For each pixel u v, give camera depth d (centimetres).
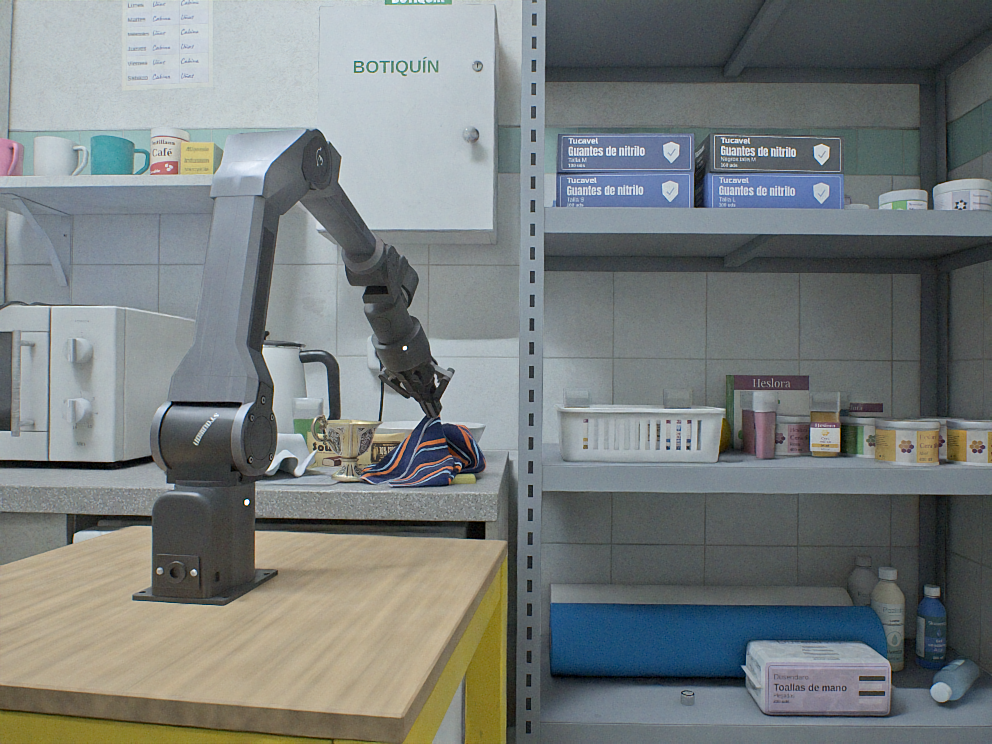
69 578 61.9
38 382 118.7
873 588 148.7
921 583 156.8
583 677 135.5
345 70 147.4
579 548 160.3
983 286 143.5
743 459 128.0
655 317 160.3
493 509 99.7
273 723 38.3
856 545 158.7
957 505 151.5
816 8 132.6
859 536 158.6
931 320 157.1
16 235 164.4
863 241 139.0
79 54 164.4
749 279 159.7
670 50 150.9
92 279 163.8
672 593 147.4
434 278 161.7
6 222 164.5
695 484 117.1
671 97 160.6
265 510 100.6
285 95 163.0
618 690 129.8
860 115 159.4
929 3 129.8
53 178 139.8
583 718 118.8
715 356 159.8
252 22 163.3
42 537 105.5
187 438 58.5
